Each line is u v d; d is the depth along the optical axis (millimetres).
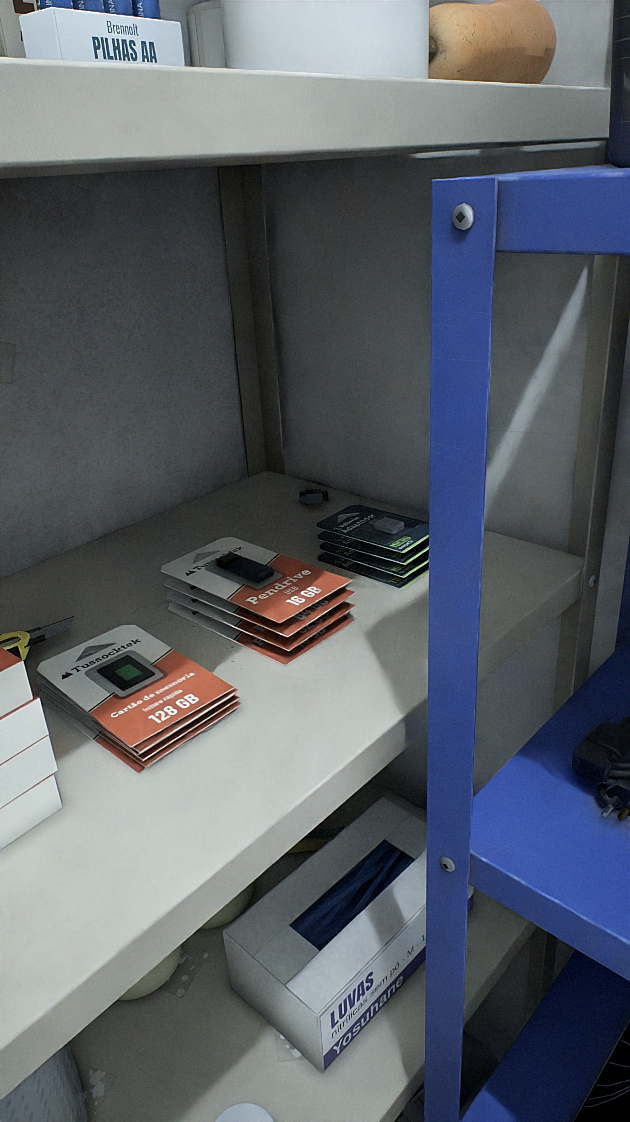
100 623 611
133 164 300
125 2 353
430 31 445
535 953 897
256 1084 663
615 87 310
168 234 735
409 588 634
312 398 834
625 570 626
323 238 748
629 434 617
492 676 805
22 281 645
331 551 678
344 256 739
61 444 709
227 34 386
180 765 459
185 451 817
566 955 881
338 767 451
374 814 829
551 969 880
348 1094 652
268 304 811
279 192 764
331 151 322
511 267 633
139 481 784
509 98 403
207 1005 729
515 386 668
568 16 540
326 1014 643
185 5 517
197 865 392
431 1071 579
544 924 446
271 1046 691
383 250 708
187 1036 704
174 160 271
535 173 319
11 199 621
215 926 802
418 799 958
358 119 328
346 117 323
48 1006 330
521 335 648
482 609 598
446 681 422
